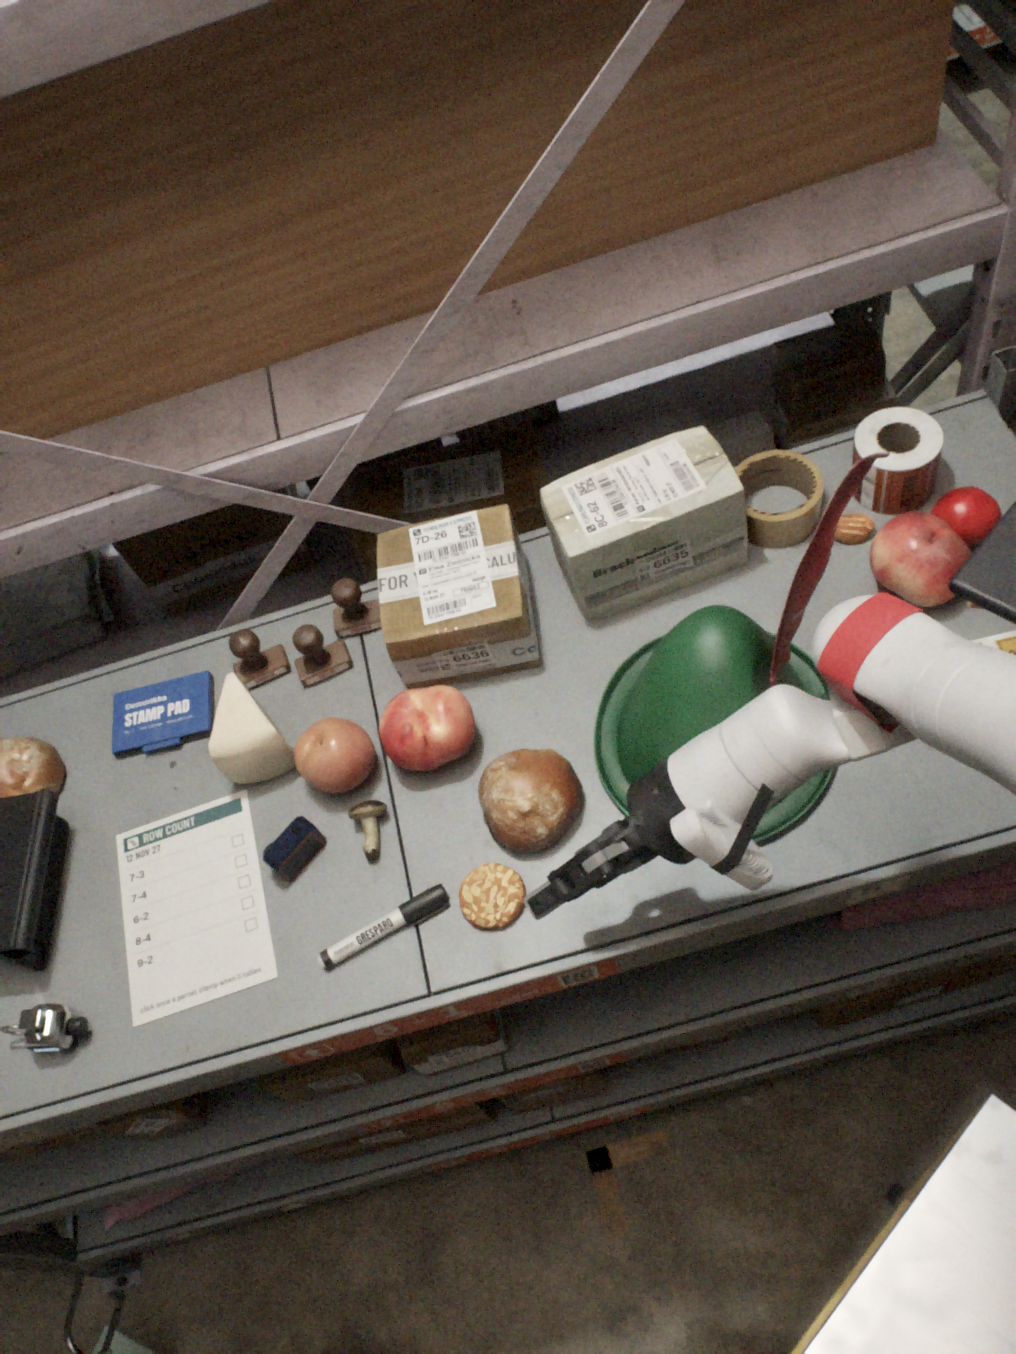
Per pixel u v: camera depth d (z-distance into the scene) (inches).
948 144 44.24
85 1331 69.85
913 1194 54.58
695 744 32.21
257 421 44.76
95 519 44.74
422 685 46.37
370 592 50.04
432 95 38.47
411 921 41.03
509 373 43.08
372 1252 68.56
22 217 38.94
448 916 41.24
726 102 41.02
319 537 64.66
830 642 28.98
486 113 39.41
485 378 43.15
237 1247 70.44
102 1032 41.88
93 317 42.78
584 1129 69.54
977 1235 36.81
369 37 36.44
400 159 40.15
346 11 35.63
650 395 64.71
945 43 40.95
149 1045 41.20
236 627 50.71
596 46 38.28
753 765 30.74
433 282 44.76
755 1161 66.51
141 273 41.68
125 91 36.20
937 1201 37.56
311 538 64.76
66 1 29.28
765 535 45.87
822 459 48.33
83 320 42.80
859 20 39.52
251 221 40.90
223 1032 40.83
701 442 44.04
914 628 27.41
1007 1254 36.36
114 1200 53.67
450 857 42.45
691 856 32.82
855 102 42.15
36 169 37.67
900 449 45.99
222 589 63.07
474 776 44.03
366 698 47.11
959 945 50.17
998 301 45.45
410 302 45.32
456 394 43.36
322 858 43.64
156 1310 69.57
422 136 39.61
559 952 39.61
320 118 38.30
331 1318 67.16
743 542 45.05
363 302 44.83
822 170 44.32
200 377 46.16
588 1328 63.96
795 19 38.99
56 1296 71.32
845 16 39.29
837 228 43.16
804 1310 62.12
